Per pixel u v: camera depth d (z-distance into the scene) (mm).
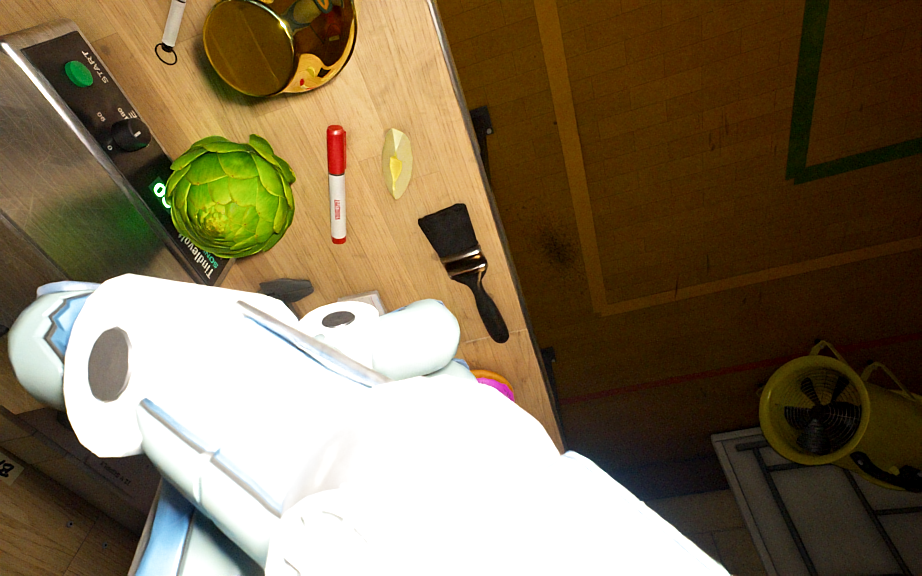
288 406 69
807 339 1860
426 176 546
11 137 363
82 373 84
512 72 1292
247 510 61
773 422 1868
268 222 450
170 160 517
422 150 527
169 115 508
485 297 633
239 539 65
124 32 461
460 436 55
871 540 1851
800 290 1718
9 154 359
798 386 1897
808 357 1797
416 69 477
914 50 1253
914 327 1815
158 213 480
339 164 521
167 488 101
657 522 55
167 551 85
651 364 1954
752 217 1545
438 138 519
